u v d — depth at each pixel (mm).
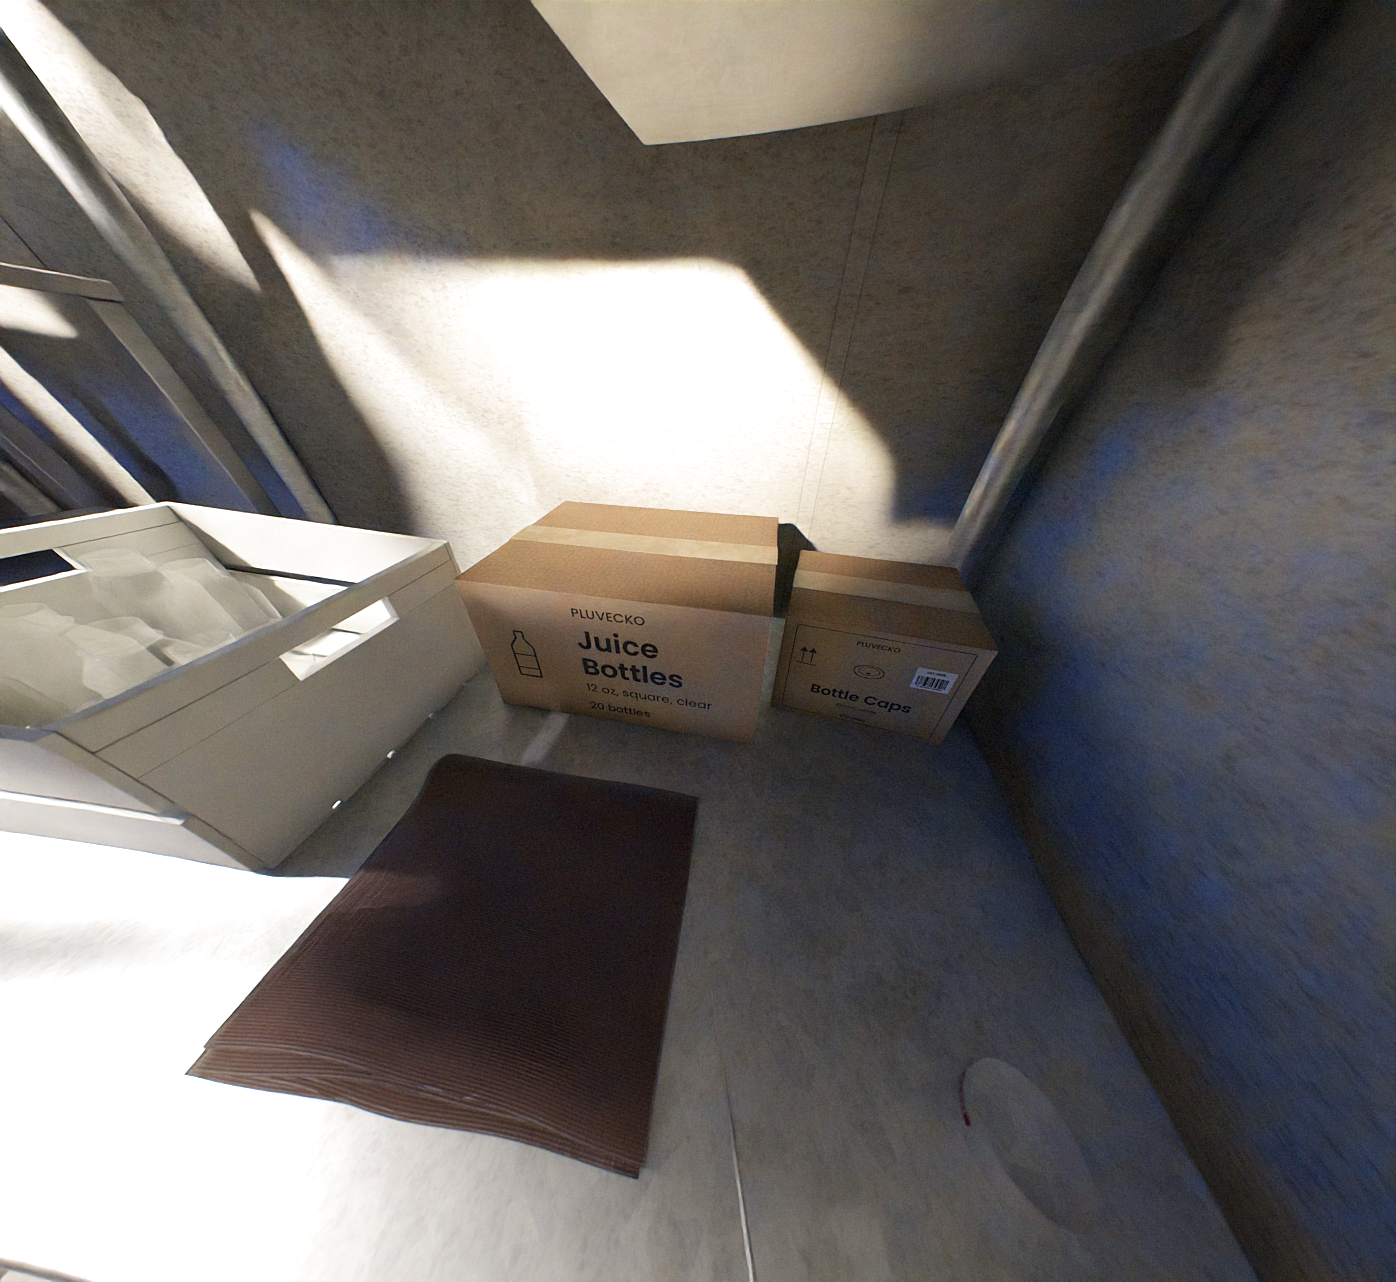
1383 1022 244
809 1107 265
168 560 568
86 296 627
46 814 353
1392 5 335
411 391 680
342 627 639
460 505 788
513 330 590
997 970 319
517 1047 277
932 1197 247
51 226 686
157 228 646
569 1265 231
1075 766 415
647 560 456
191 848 351
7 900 375
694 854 376
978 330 478
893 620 428
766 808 412
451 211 536
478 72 469
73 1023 313
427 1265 233
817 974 311
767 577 423
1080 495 464
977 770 454
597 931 325
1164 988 331
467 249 552
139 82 561
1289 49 375
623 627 409
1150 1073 340
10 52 515
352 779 425
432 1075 270
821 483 604
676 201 477
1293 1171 275
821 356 520
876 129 420
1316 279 318
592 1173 248
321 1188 252
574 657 450
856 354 511
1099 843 383
